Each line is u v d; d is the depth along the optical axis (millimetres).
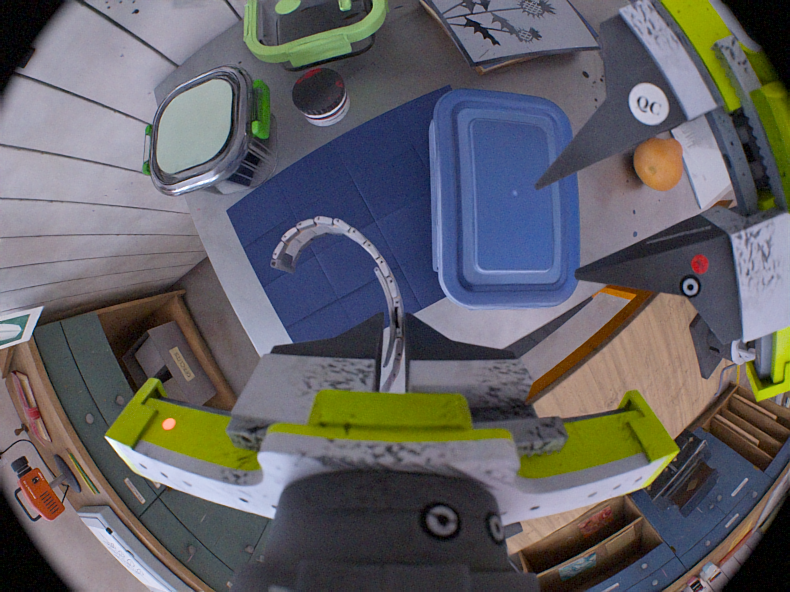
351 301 325
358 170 305
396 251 316
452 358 98
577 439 73
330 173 306
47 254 378
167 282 1180
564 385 363
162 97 294
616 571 1034
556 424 69
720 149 52
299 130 300
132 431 64
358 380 85
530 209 239
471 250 250
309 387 81
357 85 291
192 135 208
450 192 238
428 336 118
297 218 314
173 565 463
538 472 65
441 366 91
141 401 76
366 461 50
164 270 1030
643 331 349
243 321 334
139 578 443
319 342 108
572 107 283
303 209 313
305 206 312
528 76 280
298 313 329
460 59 281
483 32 244
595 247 306
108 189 413
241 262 324
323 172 306
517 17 236
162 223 707
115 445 60
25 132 147
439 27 274
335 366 90
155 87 297
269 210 314
